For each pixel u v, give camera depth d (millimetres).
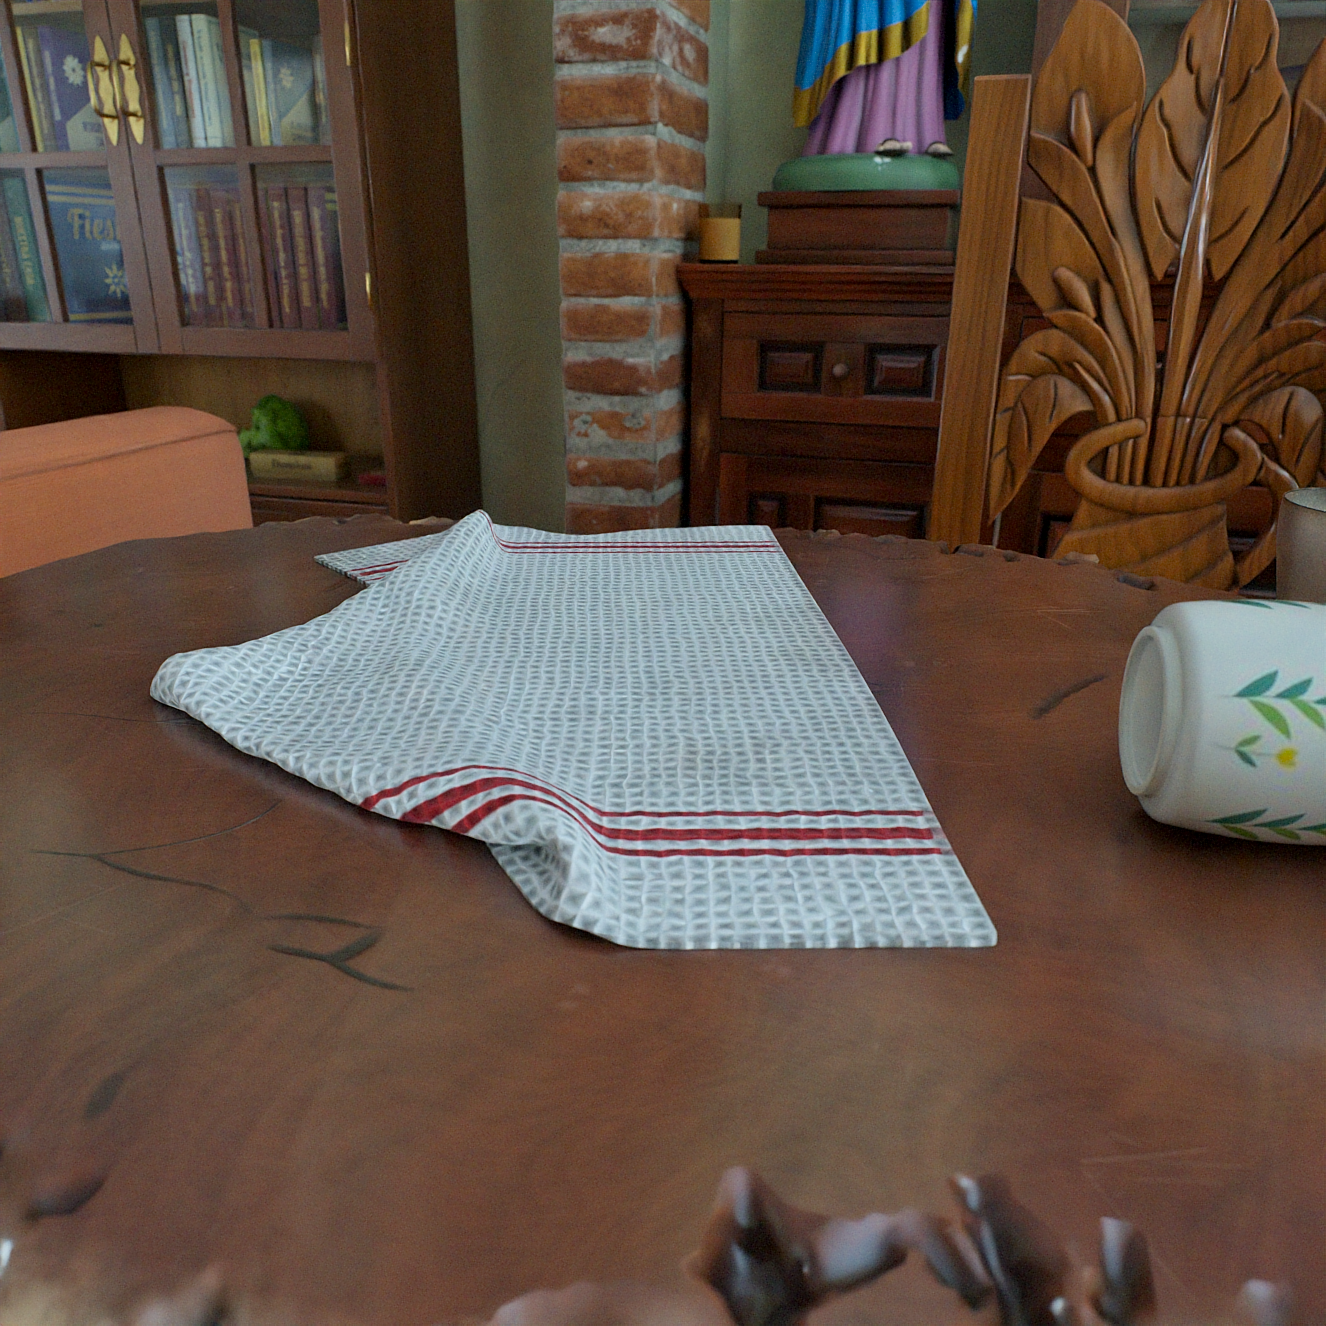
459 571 673
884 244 1648
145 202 1917
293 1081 277
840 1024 299
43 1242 231
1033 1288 230
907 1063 285
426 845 389
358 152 1770
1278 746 350
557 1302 220
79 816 408
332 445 2394
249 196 1855
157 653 576
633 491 1698
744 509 1778
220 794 425
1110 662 572
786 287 1626
